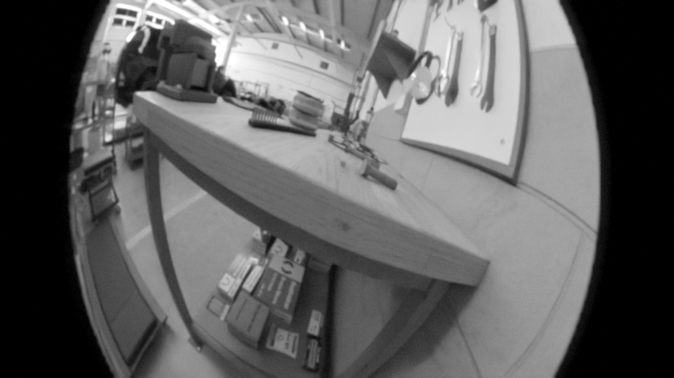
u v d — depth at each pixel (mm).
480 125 194
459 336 137
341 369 453
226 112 227
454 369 112
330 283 1195
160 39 126
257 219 175
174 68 168
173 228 774
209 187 170
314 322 641
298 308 716
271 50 9048
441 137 324
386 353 226
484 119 183
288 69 9375
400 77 716
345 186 142
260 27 8009
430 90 416
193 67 178
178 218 874
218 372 352
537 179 75
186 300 509
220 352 354
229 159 123
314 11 5168
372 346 258
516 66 92
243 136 144
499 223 137
